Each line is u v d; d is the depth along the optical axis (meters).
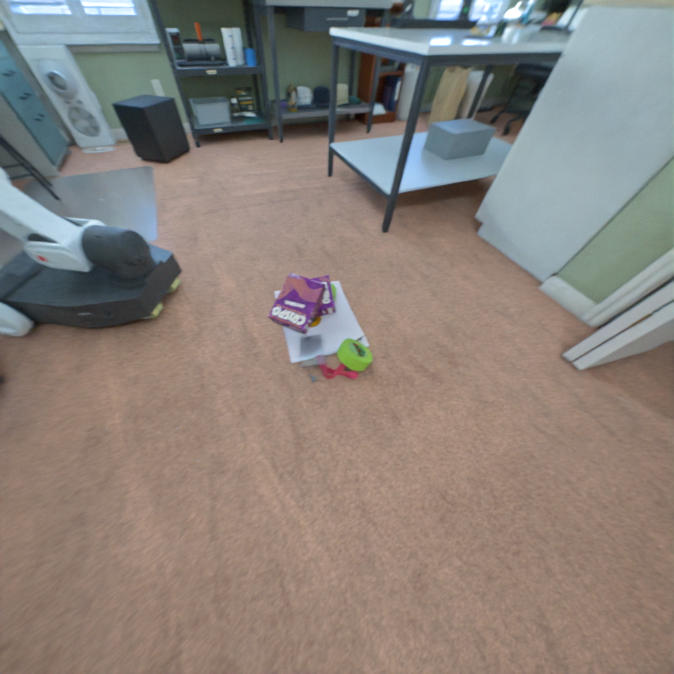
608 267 1.028
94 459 0.771
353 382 0.943
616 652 0.558
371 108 2.563
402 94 2.883
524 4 2.688
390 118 2.980
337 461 0.780
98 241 0.881
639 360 1.024
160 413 0.860
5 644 0.549
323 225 1.600
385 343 1.053
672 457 0.804
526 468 0.777
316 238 1.511
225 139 2.546
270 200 1.787
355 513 0.701
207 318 1.118
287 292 0.999
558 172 1.124
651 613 0.595
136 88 2.288
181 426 0.835
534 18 2.673
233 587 0.609
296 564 0.635
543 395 0.924
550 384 0.952
